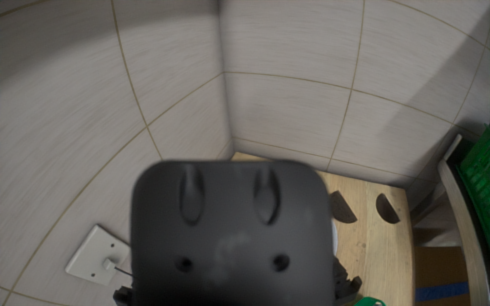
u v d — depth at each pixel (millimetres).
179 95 271
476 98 149
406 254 232
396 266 220
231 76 389
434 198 275
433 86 205
